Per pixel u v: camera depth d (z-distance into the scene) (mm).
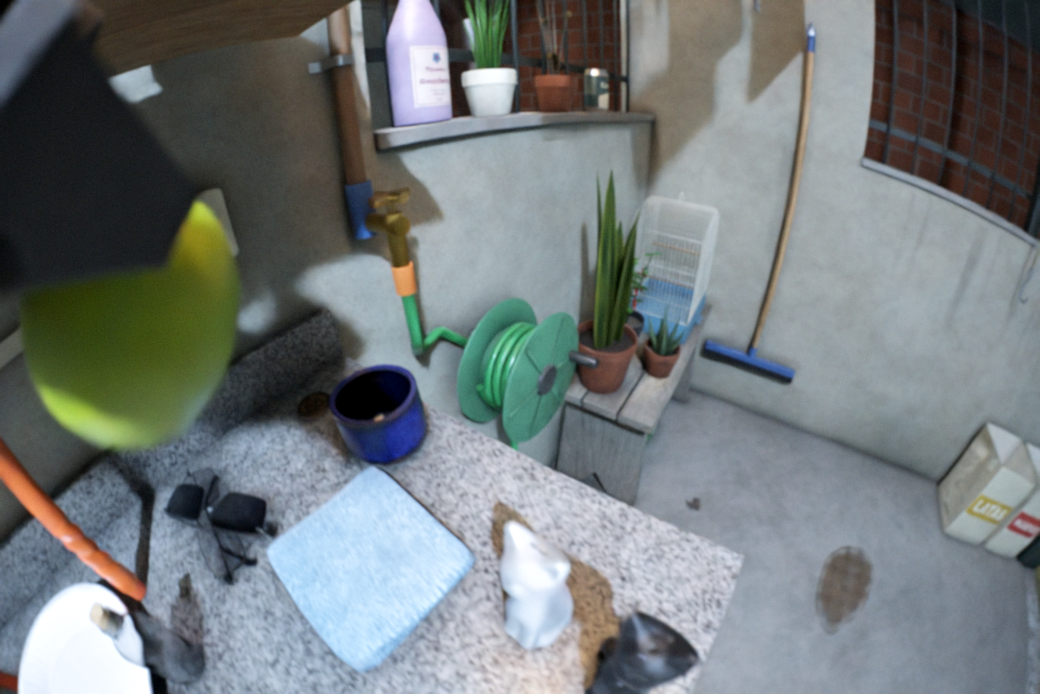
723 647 781
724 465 1310
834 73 726
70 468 209
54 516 126
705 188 1210
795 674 654
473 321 738
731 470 1287
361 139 417
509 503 306
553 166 787
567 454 1262
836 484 1149
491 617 228
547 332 688
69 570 180
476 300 725
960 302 754
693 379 1643
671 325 1181
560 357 770
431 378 687
